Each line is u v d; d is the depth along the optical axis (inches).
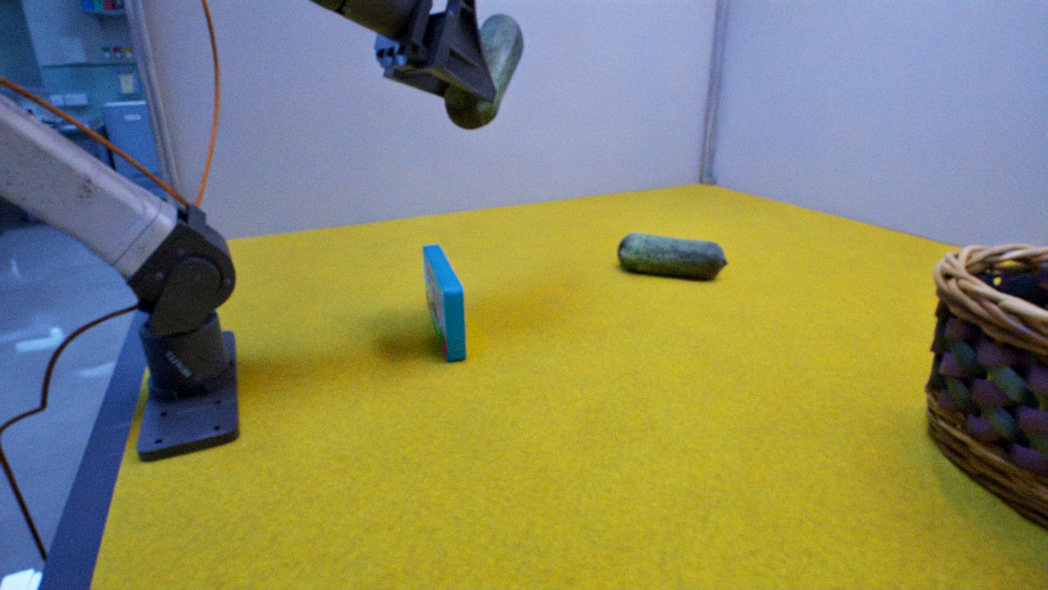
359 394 19.61
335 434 17.47
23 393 84.70
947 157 34.50
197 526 13.92
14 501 63.07
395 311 26.22
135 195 16.59
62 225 15.75
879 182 38.66
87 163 15.83
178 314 17.39
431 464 16.13
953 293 14.45
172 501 14.73
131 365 21.82
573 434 17.40
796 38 42.50
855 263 31.94
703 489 15.06
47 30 183.34
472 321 25.13
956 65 33.16
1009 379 13.34
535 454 16.52
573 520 14.09
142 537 13.56
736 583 12.27
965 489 14.82
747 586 12.19
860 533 13.51
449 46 18.83
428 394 19.58
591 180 48.22
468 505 14.61
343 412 18.59
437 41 18.80
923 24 34.40
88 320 109.79
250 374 20.92
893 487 14.97
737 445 16.79
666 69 47.86
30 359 94.86
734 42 47.83
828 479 15.33
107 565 12.76
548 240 36.56
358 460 16.31
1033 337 12.38
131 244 16.47
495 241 36.45
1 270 138.24
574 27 43.04
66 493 64.42
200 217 18.69
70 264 142.01
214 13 32.94
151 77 31.99
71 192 15.62
